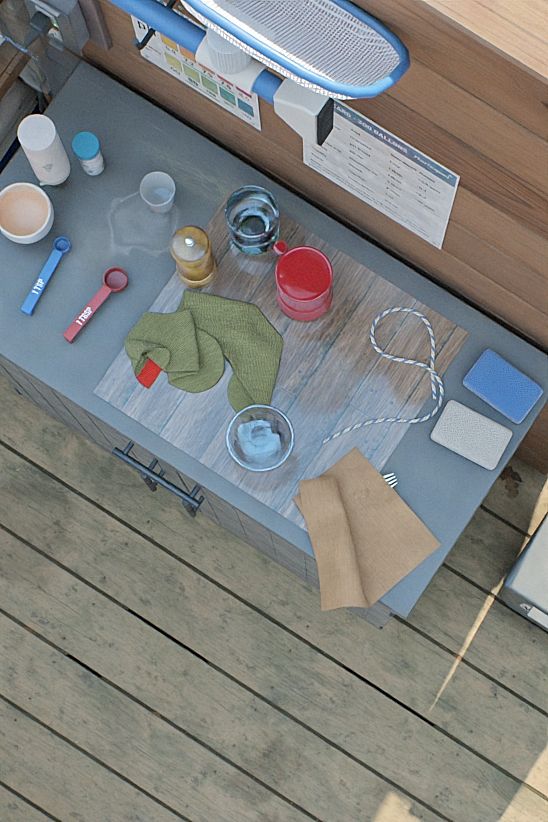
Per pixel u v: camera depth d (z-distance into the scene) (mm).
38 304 2465
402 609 2415
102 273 2472
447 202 2131
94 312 2448
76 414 2845
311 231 2483
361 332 2464
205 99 2371
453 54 1700
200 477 2436
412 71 1807
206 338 2447
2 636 3302
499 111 1773
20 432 3352
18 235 2409
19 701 3287
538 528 2899
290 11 1731
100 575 3318
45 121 2284
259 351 2446
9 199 2448
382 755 3281
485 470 2441
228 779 3272
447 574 3325
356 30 1796
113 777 3270
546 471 3278
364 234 2508
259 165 2510
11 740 3277
